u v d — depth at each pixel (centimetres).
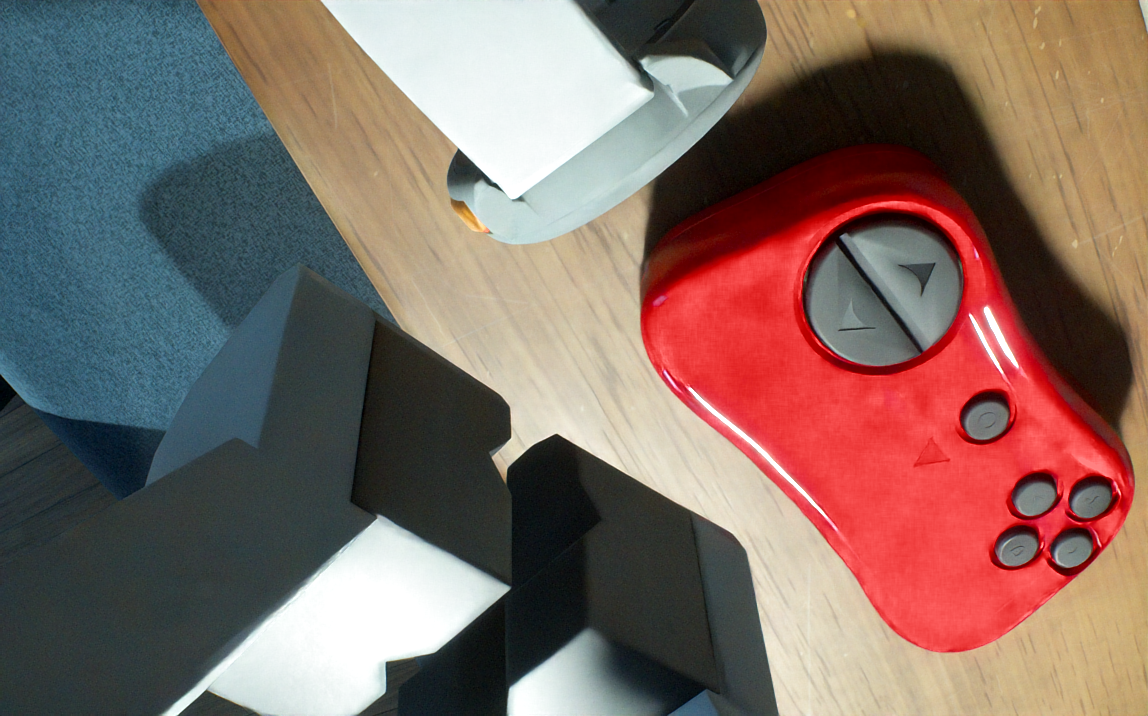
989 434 20.9
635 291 21.9
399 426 6.0
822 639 25.9
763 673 6.8
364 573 5.7
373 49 12.8
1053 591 22.7
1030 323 22.1
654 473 23.8
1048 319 22.0
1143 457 23.5
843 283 19.5
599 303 22.0
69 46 47.2
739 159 20.6
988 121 20.2
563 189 14.5
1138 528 24.5
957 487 21.6
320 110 20.3
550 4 12.6
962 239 19.2
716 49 14.3
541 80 13.2
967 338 20.1
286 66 19.9
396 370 6.3
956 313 19.8
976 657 26.2
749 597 7.3
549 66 13.1
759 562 24.9
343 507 5.3
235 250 51.9
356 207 21.2
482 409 6.7
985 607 23.1
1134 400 22.9
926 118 20.2
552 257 21.6
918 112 20.1
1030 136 20.3
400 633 6.0
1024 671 26.5
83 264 52.3
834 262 19.4
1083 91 19.8
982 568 22.6
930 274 19.4
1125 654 26.3
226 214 51.1
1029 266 21.5
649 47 13.5
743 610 7.2
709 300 19.9
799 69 19.8
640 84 13.4
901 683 26.6
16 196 50.6
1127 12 19.1
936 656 26.2
